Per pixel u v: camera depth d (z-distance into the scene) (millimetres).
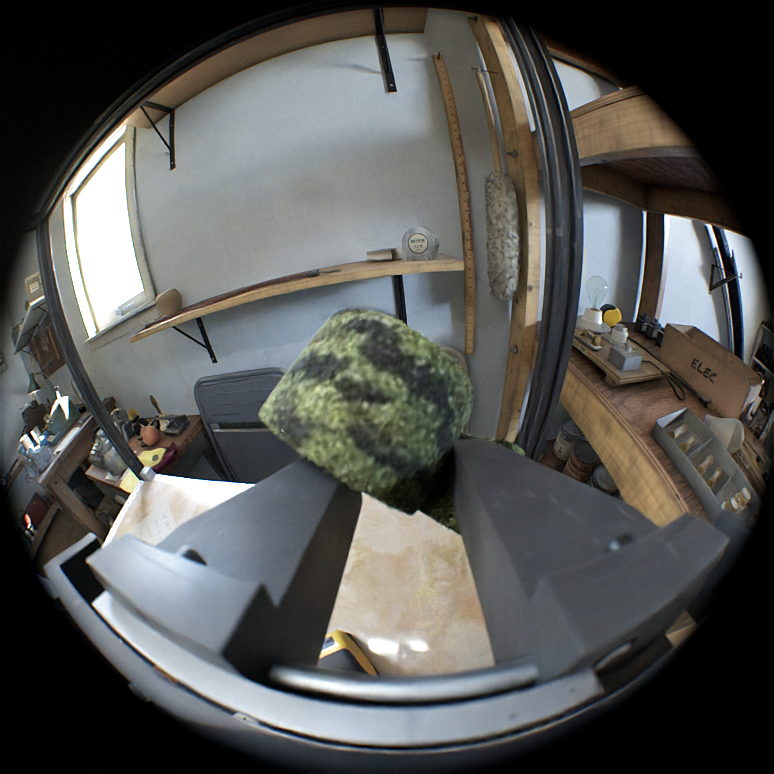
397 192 518
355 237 585
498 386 818
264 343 751
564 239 173
